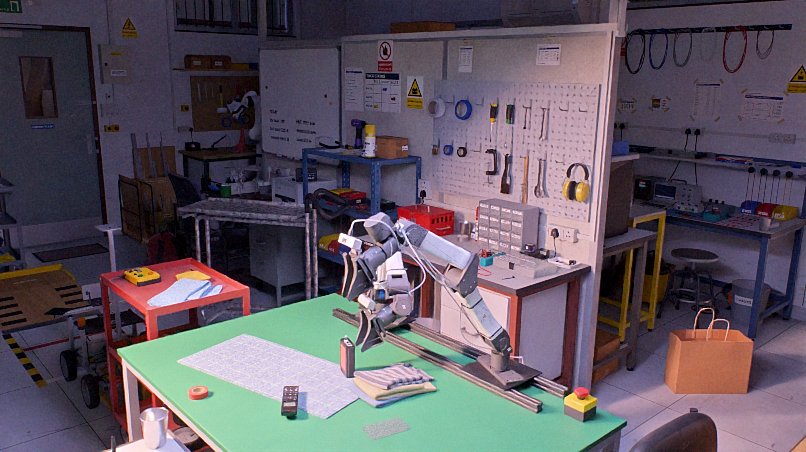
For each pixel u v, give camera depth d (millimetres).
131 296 2676
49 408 3400
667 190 5052
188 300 2604
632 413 3437
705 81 5063
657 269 4420
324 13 8078
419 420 1900
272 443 1773
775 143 4753
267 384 2095
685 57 5154
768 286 4680
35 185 6310
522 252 3379
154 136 6976
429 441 1793
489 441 1798
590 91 3194
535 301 3198
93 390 3219
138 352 2324
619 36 3076
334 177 4956
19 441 3098
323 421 1887
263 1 5425
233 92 7461
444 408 1970
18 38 5996
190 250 4997
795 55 4577
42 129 6262
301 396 2021
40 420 3284
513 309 3051
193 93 7155
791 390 3715
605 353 3788
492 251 3407
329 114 4866
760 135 4806
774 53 4675
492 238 3581
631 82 5524
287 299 5057
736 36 4850
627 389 3697
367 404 1987
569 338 3411
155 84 6883
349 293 1787
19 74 6054
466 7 6775
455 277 1963
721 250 5154
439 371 2212
